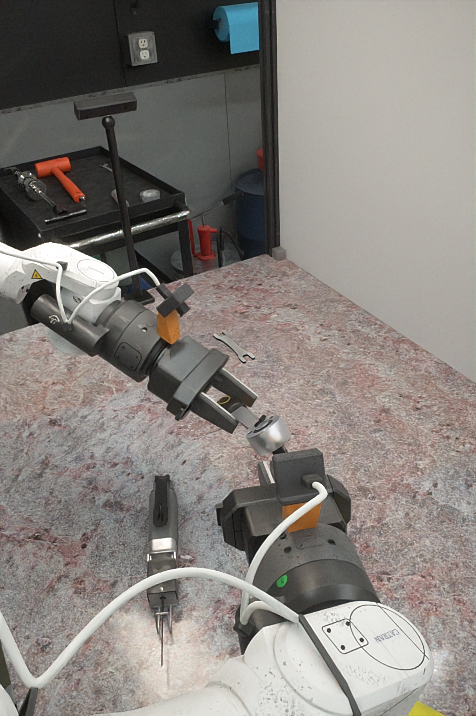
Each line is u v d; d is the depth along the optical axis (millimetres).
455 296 1068
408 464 940
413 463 941
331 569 416
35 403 1123
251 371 1167
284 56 1278
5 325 1888
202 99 2375
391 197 1130
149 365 738
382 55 1027
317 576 410
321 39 1153
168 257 2648
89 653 714
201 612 752
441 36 906
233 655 703
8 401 1133
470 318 1053
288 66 1277
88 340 711
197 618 745
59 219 1612
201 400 721
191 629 733
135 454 995
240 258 2430
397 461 946
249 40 2215
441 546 811
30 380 1185
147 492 924
